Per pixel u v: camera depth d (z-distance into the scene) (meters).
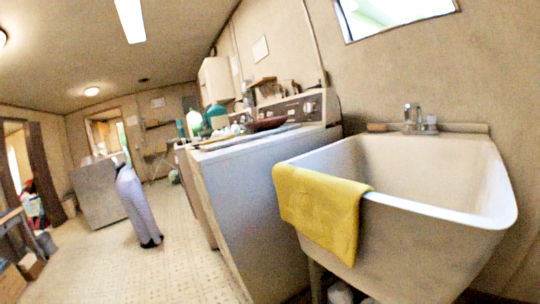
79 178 1.543
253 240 0.621
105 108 3.229
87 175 1.635
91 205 1.632
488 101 0.285
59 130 2.362
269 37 1.285
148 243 1.431
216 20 1.787
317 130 0.734
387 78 0.647
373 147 0.681
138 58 2.059
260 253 0.640
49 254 0.860
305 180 0.397
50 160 1.895
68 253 1.029
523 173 0.165
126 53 1.767
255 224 0.621
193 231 1.645
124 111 3.495
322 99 0.770
